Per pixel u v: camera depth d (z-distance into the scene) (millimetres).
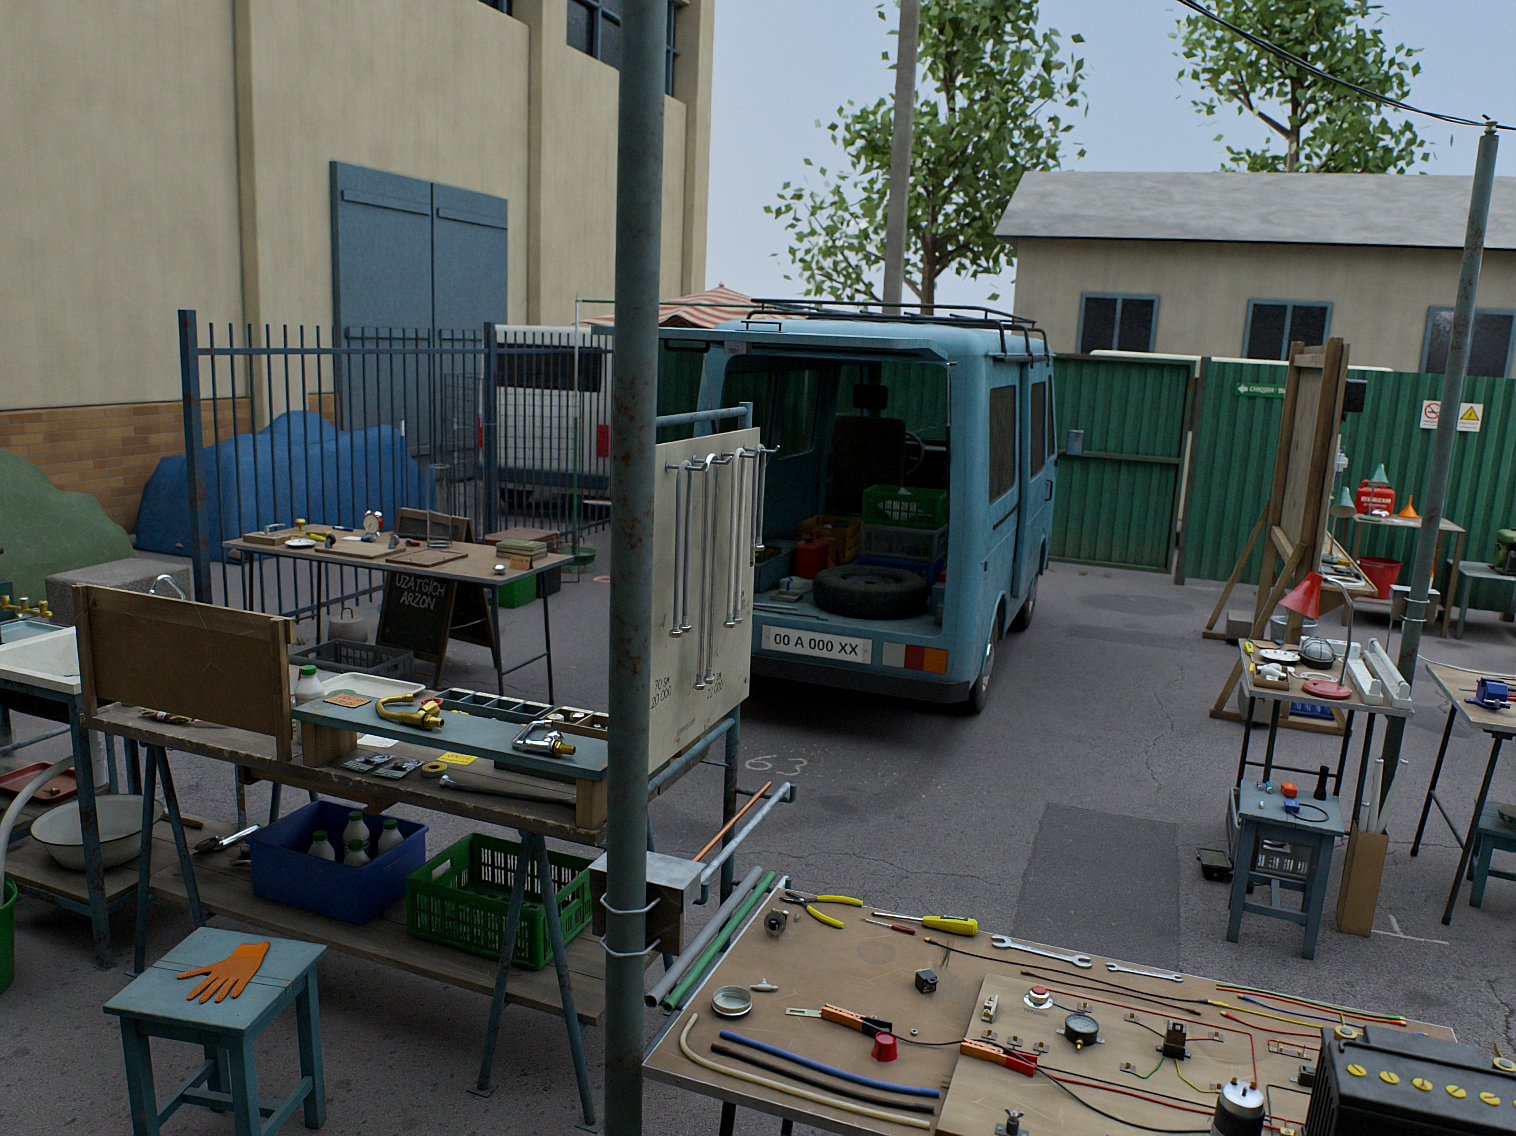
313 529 5653
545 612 5263
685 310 8081
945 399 9272
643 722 1542
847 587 5038
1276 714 3664
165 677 2696
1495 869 3775
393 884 2927
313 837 2893
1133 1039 1697
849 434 6822
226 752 2640
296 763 2573
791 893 2131
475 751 2369
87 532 7025
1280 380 8276
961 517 4637
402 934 2796
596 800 2309
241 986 2228
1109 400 8812
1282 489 6869
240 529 5715
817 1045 1678
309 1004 2387
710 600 2359
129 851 3176
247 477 8205
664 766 2641
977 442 4601
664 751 2320
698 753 2556
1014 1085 1580
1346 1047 1387
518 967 2678
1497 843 3652
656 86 1364
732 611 2605
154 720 2796
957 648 4750
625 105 1366
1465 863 3526
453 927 2820
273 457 5872
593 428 10086
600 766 2290
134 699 2751
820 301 5073
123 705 2884
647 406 1446
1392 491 7829
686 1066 1616
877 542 5613
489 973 2646
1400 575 8240
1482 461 7895
